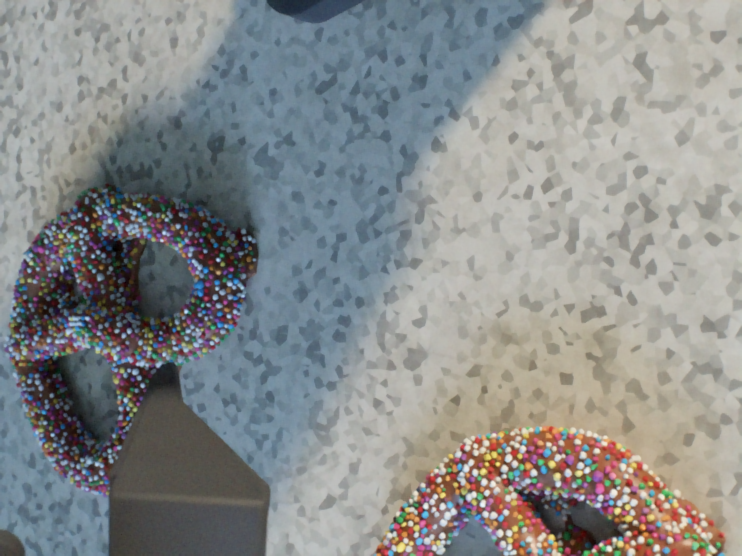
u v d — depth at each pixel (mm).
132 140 323
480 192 262
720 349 230
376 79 279
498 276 259
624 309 242
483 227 261
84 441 318
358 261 280
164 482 160
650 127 240
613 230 244
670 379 236
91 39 334
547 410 251
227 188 303
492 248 260
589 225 247
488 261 260
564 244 250
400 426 271
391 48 277
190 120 311
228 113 304
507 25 260
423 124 271
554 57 253
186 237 295
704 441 231
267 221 295
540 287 253
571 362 248
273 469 291
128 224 310
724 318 230
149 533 155
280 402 291
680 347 235
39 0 348
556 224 251
